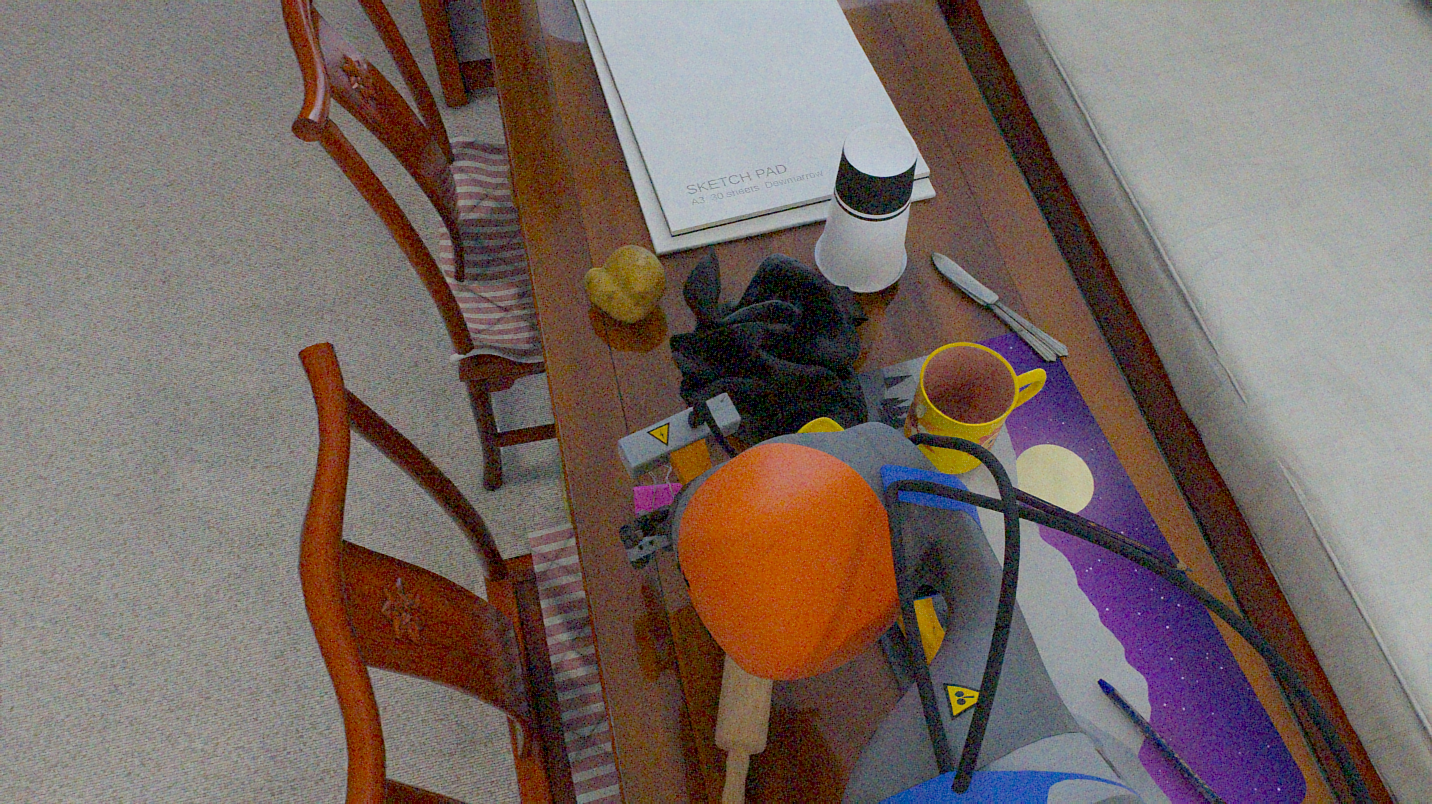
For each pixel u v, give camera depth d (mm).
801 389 1018
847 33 1298
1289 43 1500
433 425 1665
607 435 1033
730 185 1169
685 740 886
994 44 1689
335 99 1106
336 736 1420
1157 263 1338
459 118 2005
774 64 1268
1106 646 924
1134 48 1501
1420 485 1147
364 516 1584
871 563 562
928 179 1191
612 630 933
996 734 470
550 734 1123
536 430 1520
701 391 993
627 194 1192
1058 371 1069
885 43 1324
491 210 1467
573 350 1083
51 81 2042
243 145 1963
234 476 1615
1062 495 998
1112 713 894
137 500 1593
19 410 1670
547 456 1639
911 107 1267
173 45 2097
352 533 1570
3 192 1898
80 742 1412
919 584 609
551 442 1652
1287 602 1217
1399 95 1450
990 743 467
